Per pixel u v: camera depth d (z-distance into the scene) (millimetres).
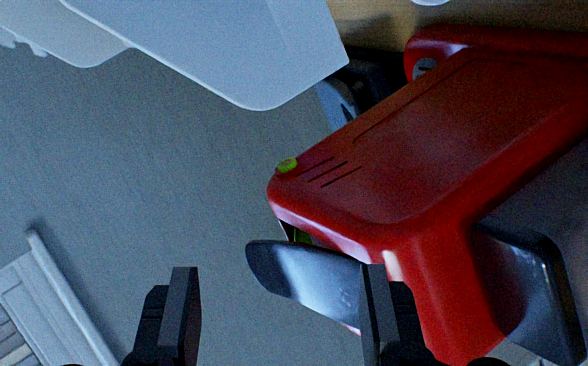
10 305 1663
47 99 1433
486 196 381
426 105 470
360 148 454
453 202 374
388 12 610
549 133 396
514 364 1881
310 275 441
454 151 409
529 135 395
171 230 1609
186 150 1591
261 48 295
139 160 1545
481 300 395
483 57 497
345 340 1894
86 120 1477
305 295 460
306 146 1732
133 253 1577
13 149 1420
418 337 201
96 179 1509
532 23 487
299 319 1814
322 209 411
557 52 454
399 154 430
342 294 426
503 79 461
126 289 1584
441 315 385
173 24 276
